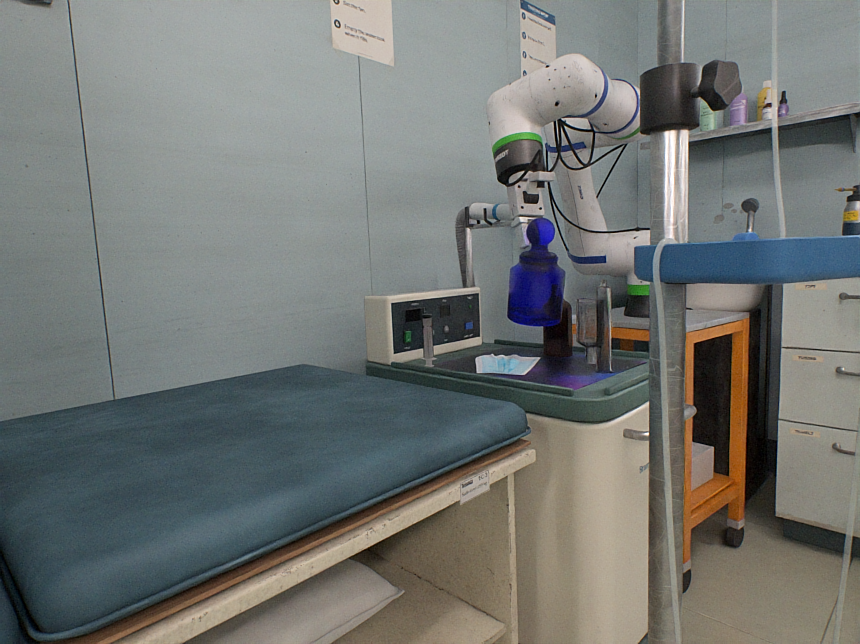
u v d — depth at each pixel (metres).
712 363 1.900
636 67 2.376
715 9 2.148
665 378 0.438
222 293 1.108
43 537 0.458
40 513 0.500
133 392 0.998
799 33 1.970
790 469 1.620
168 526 0.466
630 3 2.304
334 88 1.273
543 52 1.861
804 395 1.574
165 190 1.019
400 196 1.438
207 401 0.897
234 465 0.600
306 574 0.539
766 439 2.171
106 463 0.624
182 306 1.052
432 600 0.930
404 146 1.438
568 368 1.050
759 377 2.190
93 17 0.922
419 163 1.480
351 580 0.864
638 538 0.941
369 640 0.839
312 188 1.245
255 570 0.506
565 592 0.895
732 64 0.379
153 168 1.002
